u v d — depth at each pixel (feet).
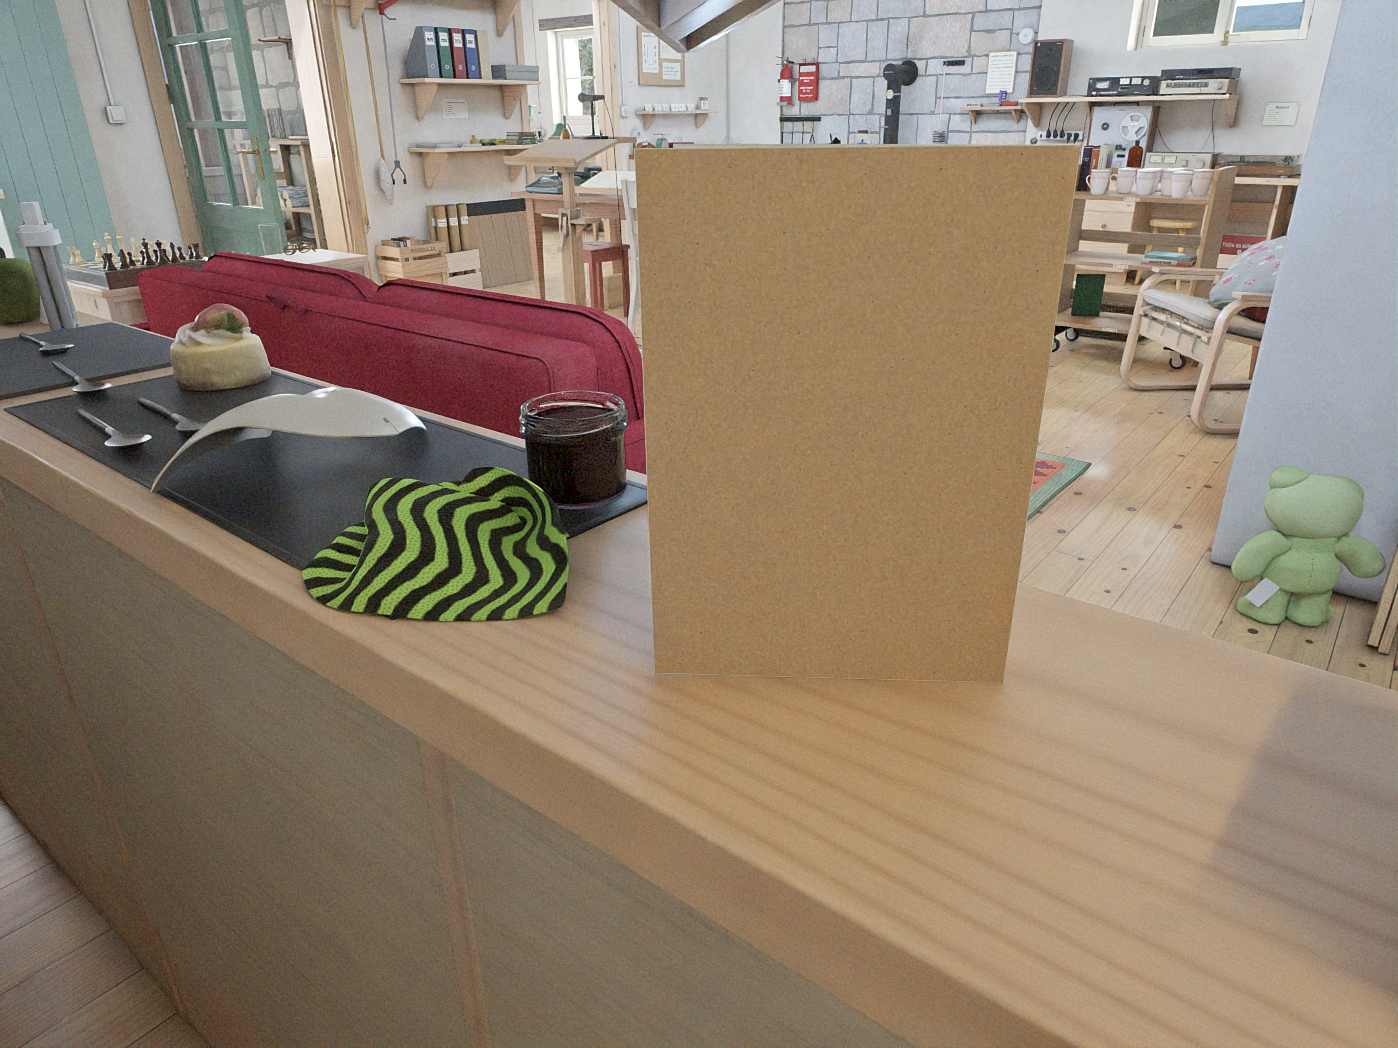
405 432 2.276
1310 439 7.602
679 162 1.016
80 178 14.691
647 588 1.525
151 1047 4.136
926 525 1.174
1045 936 0.874
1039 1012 0.802
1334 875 0.940
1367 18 6.538
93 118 15.569
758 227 1.039
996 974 0.837
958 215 1.020
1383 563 7.103
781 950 0.988
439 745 1.334
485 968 1.925
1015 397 1.099
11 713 4.450
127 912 4.324
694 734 1.165
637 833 1.088
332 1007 2.706
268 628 1.595
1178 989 0.820
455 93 20.859
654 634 1.266
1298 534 7.062
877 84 25.242
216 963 3.459
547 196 17.539
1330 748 1.126
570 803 1.160
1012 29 22.749
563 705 1.225
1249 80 20.064
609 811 1.110
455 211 20.851
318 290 7.846
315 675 1.981
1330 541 7.064
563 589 1.463
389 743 1.859
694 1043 1.501
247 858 2.753
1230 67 19.187
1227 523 8.215
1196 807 1.034
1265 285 11.385
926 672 1.263
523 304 6.497
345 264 11.001
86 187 14.781
